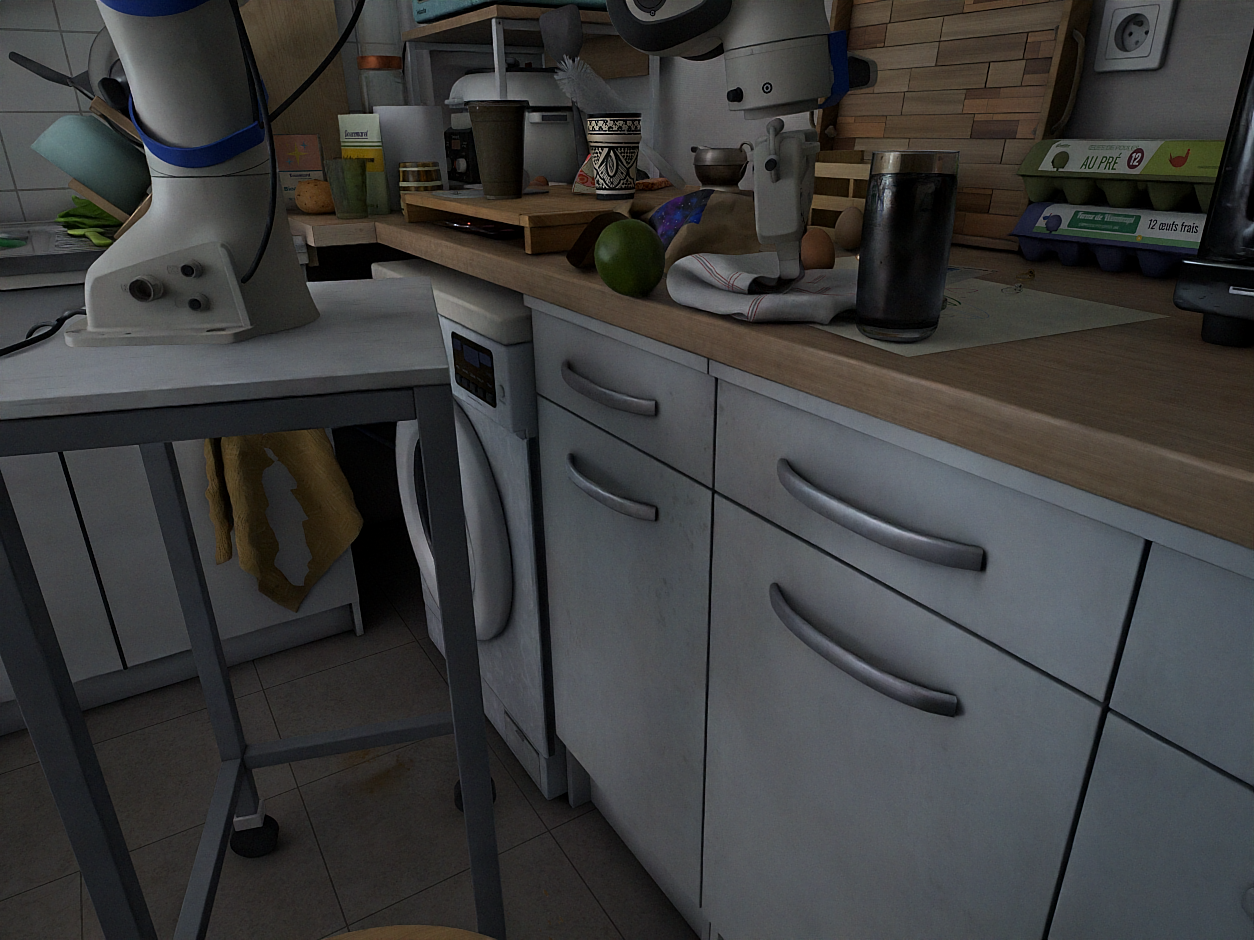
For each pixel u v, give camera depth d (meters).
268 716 1.652
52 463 1.459
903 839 0.697
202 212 0.743
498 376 1.133
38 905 1.254
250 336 0.769
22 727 1.623
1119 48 0.983
